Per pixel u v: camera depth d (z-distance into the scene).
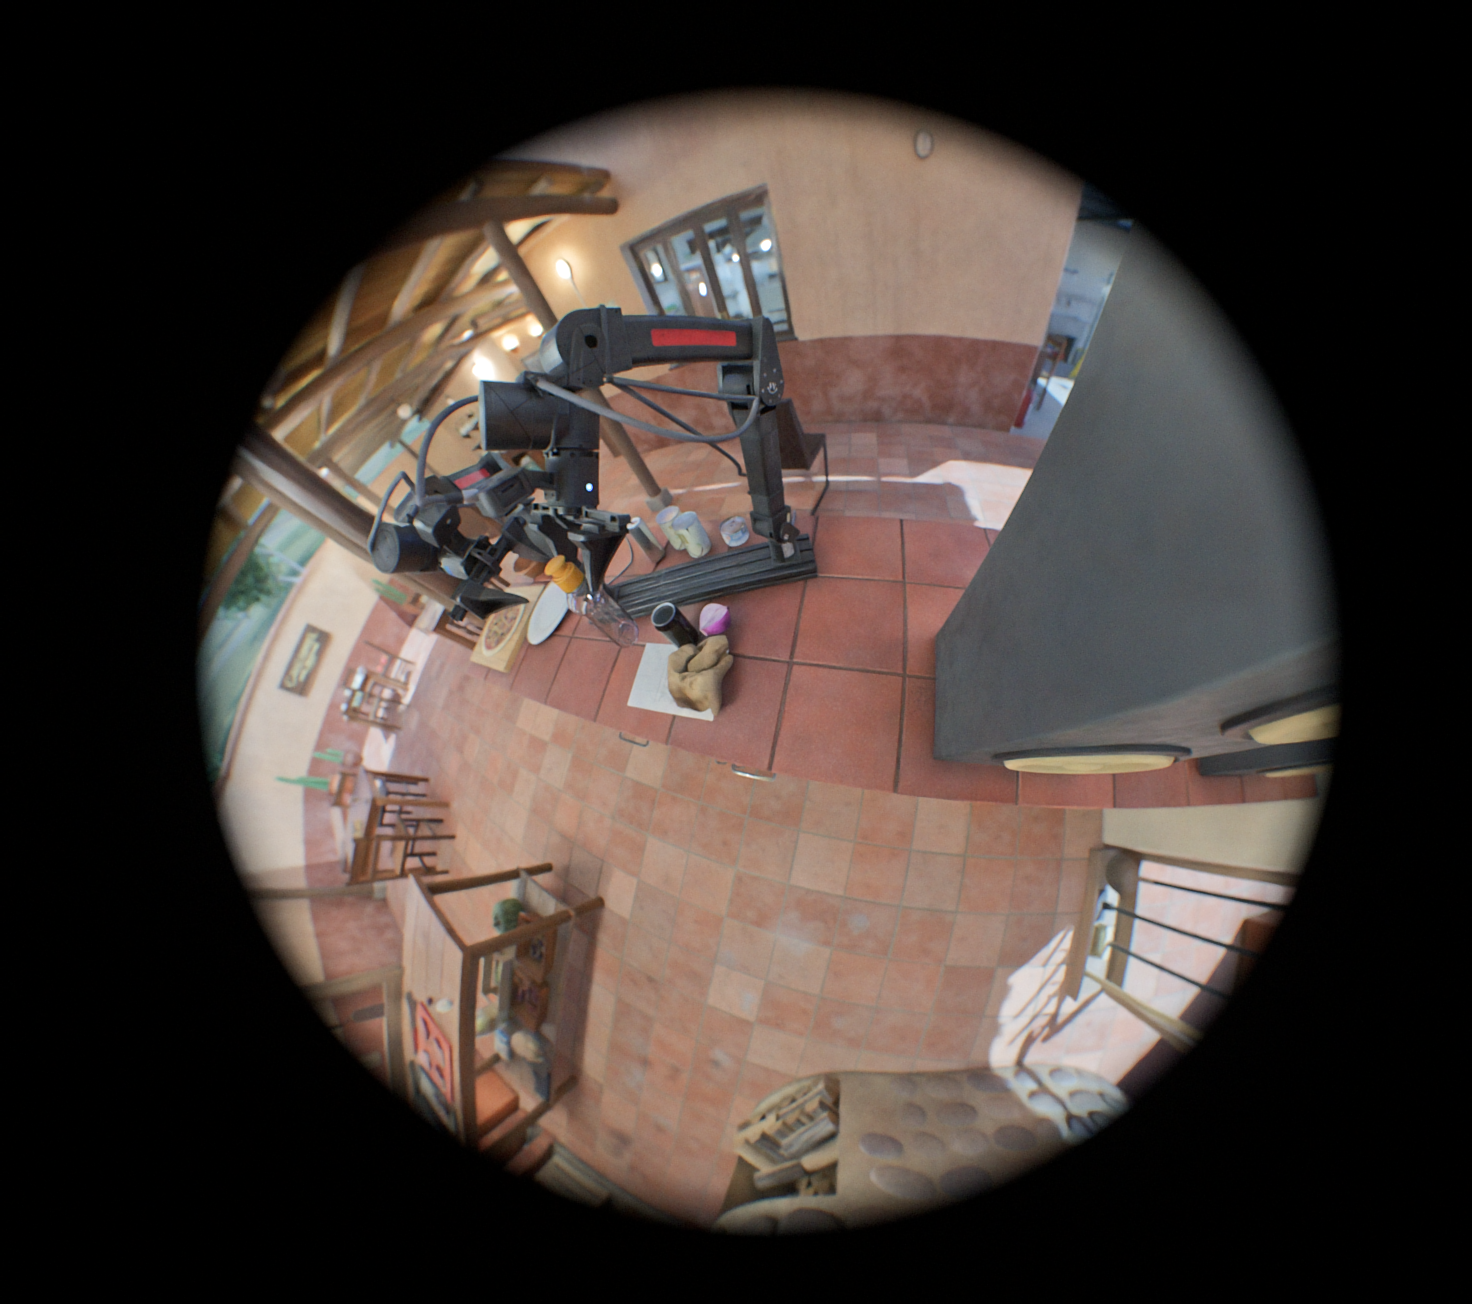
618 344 0.169
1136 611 0.099
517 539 0.285
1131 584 0.102
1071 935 0.718
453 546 0.233
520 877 1.167
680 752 1.558
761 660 0.604
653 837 1.391
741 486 2.449
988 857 1.008
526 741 1.853
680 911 1.197
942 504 1.872
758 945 1.066
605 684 0.674
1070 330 2.308
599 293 1.496
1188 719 0.084
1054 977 0.655
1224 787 0.227
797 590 0.655
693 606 0.706
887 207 0.777
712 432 3.039
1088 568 0.138
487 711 2.115
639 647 0.695
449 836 1.592
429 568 0.231
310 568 1.825
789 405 1.212
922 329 1.567
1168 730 0.105
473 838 1.611
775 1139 0.459
